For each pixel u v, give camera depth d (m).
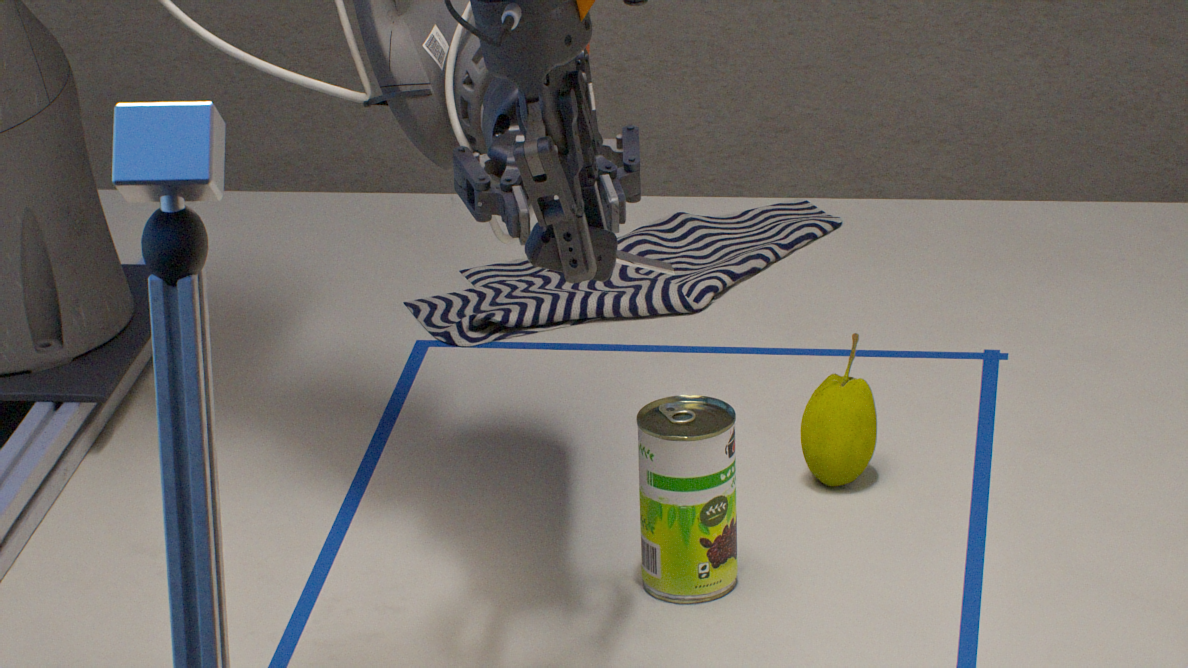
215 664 1.406
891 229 3.175
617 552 2.565
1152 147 4.063
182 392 1.380
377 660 2.420
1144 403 2.777
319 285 3.109
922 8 4.056
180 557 1.395
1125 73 4.043
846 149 4.115
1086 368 2.849
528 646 2.429
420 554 2.577
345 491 2.689
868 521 2.595
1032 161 4.088
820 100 4.103
